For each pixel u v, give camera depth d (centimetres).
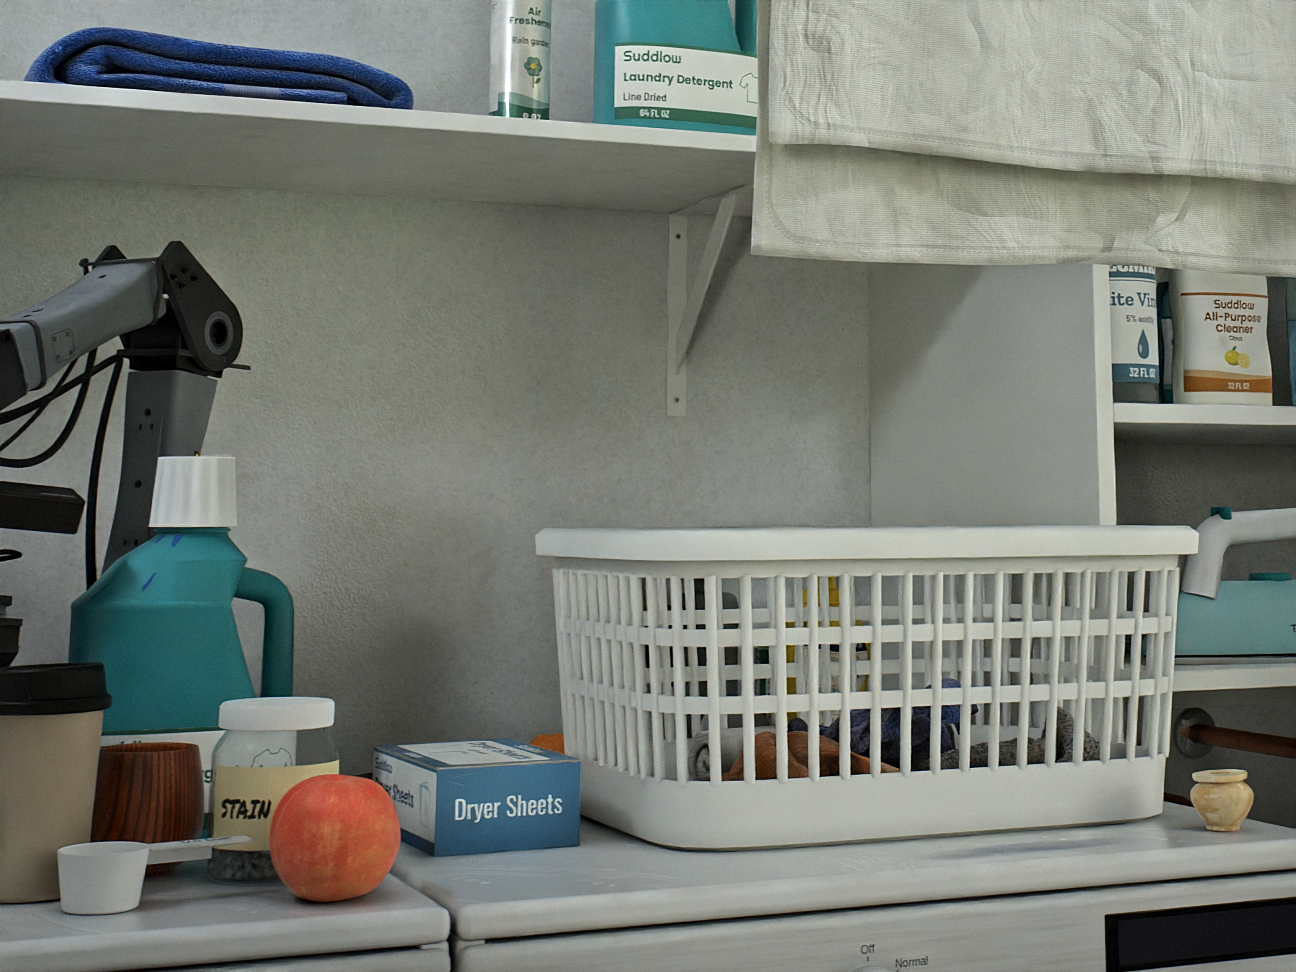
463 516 217.3
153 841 144.5
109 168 201.8
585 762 171.3
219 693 157.3
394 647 212.1
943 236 145.7
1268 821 249.8
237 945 128.1
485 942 134.9
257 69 184.7
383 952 132.0
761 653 207.7
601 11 200.6
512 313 223.3
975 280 218.0
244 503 208.6
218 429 208.9
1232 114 152.3
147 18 213.3
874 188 143.3
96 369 181.8
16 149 191.2
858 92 139.1
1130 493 250.2
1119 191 151.8
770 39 137.4
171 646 156.2
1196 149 149.6
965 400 218.0
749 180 210.7
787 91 137.0
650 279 230.4
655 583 158.8
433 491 216.5
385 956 131.4
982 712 196.3
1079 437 197.3
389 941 131.8
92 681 140.2
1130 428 209.5
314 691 208.1
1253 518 207.8
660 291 230.6
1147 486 251.4
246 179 208.7
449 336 220.1
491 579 217.3
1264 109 153.2
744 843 155.1
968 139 141.7
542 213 226.7
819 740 164.8
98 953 124.9
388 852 136.4
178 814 145.7
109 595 156.1
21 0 208.6
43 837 136.5
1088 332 197.3
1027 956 148.7
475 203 223.9
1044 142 145.4
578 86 231.0
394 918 132.2
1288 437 236.5
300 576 209.6
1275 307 263.7
